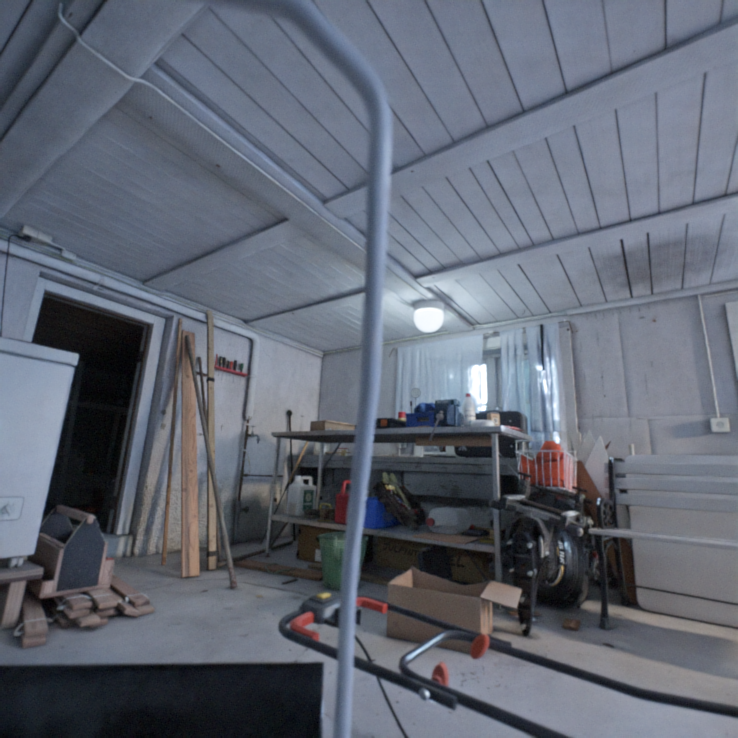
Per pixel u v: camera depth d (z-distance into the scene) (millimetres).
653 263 2456
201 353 3373
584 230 2159
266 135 1632
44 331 3665
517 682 1309
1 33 1284
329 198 1991
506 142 1584
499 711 684
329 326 3773
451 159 1682
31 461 1692
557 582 1971
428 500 3515
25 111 1484
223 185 1934
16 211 2212
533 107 1457
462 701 716
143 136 1664
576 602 2026
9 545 1609
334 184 1895
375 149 371
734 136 1541
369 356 425
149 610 1761
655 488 2154
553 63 1301
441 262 2551
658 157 1655
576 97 1386
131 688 643
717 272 2528
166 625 1640
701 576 2022
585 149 1632
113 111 1551
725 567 1988
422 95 1430
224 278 2898
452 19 1188
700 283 2670
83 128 1550
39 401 1734
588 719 1123
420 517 2572
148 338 3174
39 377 1743
